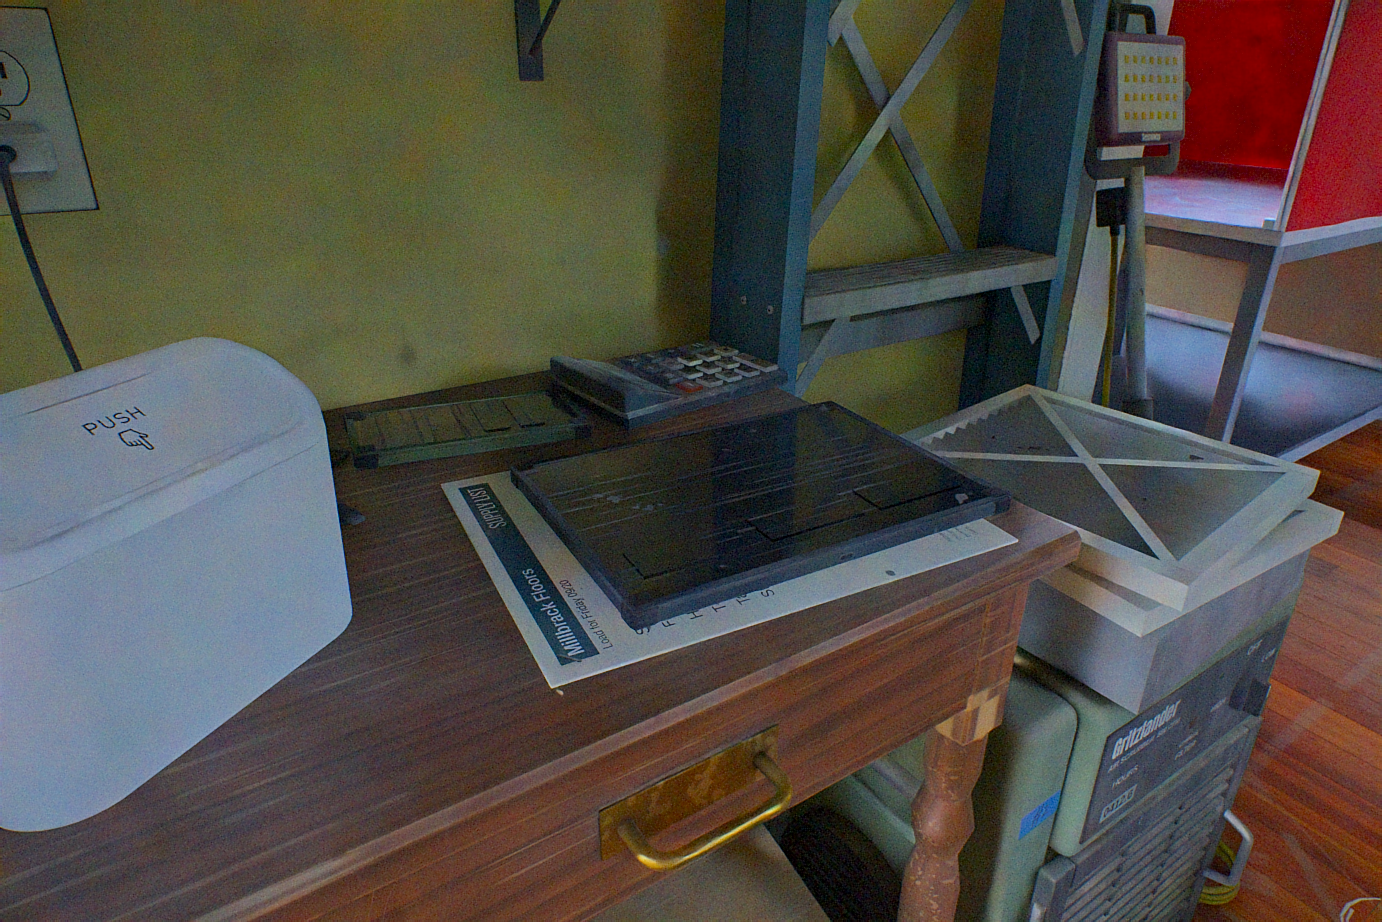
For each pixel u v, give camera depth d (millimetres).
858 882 830
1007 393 959
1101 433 881
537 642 395
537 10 661
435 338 709
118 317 580
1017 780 648
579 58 697
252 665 352
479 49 651
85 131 537
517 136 690
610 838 382
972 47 937
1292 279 2885
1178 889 945
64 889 275
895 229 965
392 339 690
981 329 1056
